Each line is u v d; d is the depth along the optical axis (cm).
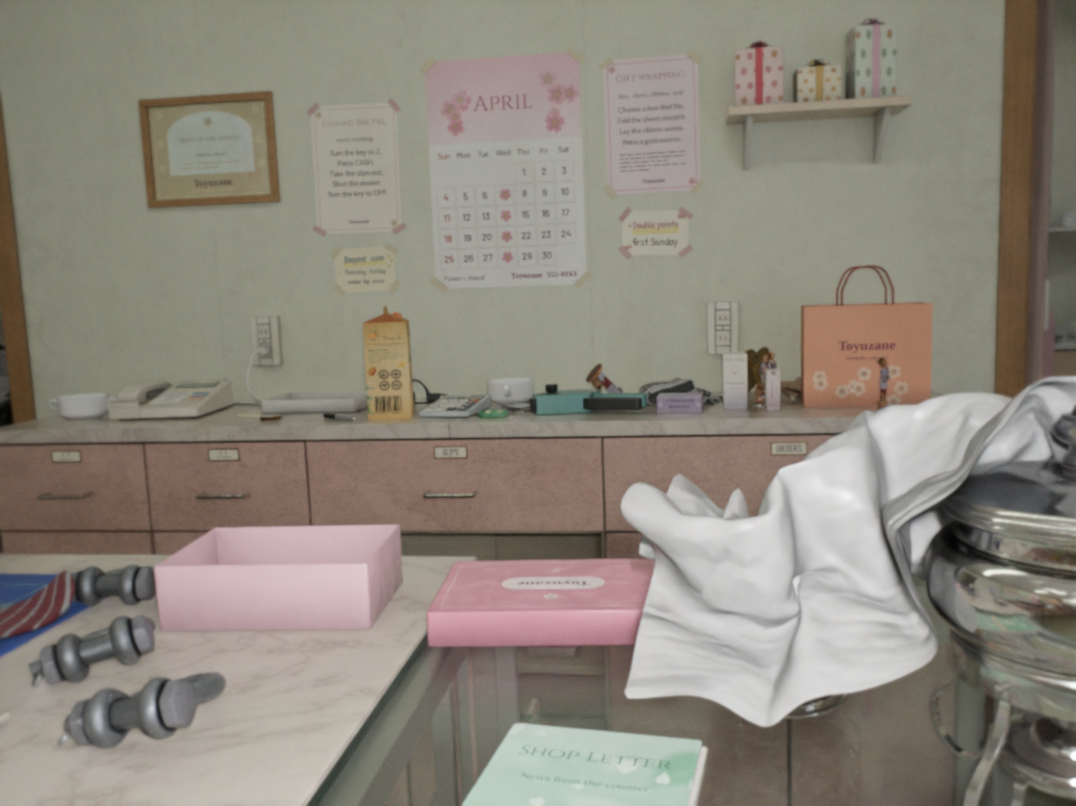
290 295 229.0
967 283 207.4
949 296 208.3
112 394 239.0
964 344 209.2
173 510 195.2
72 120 230.4
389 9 216.3
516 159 216.9
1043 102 215.3
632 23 209.5
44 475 198.2
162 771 49.4
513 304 221.8
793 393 203.3
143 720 50.1
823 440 175.1
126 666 63.6
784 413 181.2
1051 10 211.1
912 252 208.1
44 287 237.5
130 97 227.6
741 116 198.9
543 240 218.6
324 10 218.4
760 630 48.8
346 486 189.3
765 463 177.2
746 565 46.3
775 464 177.0
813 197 209.3
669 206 213.8
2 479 199.7
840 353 186.4
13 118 232.4
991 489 40.5
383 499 188.6
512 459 183.8
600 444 181.0
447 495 182.6
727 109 198.5
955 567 40.3
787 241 211.4
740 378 187.6
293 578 68.7
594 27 210.7
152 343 235.6
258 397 233.8
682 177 212.4
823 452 50.2
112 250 233.7
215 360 234.0
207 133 226.0
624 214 215.1
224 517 193.9
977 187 204.4
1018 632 37.6
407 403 192.7
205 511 194.3
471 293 222.8
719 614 49.7
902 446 52.2
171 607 69.7
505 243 219.9
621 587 68.4
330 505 190.3
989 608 38.5
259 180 225.9
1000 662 39.4
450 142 218.4
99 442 195.2
